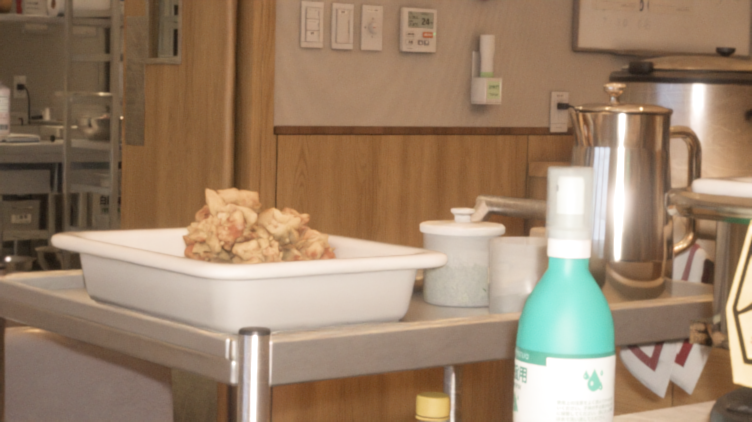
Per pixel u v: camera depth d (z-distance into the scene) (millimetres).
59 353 2185
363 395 4419
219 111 4145
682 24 5091
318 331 1311
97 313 1430
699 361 1817
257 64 4104
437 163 4519
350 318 1439
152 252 1420
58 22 6285
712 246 1794
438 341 1368
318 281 1406
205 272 1335
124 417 2234
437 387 4585
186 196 4285
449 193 4556
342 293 1426
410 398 4525
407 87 4431
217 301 1367
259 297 1370
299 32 4191
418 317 1514
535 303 963
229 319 1367
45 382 2175
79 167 7128
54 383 2181
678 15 5076
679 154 2904
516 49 4673
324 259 1401
